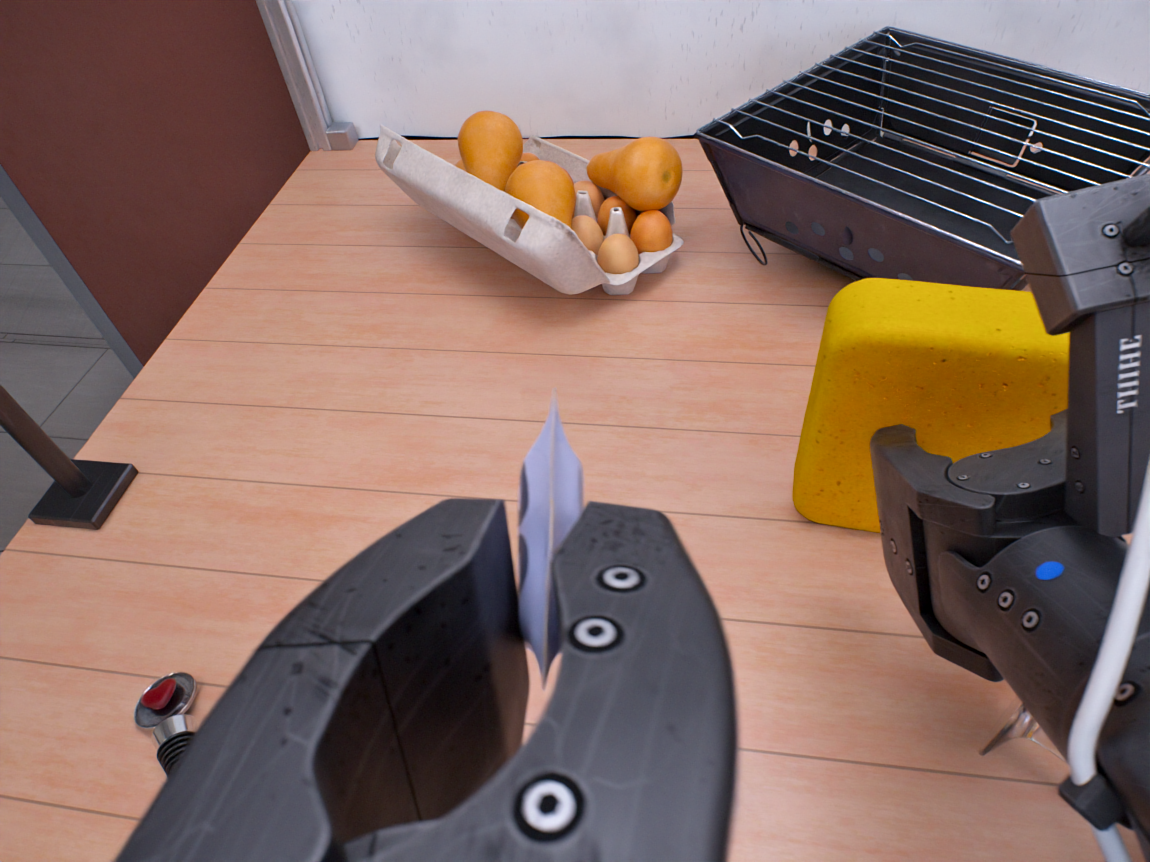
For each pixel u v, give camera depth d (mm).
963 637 301
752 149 688
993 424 409
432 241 807
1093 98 656
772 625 476
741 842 394
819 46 823
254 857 79
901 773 411
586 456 584
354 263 790
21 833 424
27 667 496
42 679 489
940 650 321
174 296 1362
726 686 96
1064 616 231
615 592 115
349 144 960
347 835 99
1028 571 255
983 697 435
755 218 688
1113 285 228
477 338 691
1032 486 281
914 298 392
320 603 114
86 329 1993
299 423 633
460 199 656
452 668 129
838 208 588
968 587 280
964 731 423
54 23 994
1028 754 412
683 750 87
